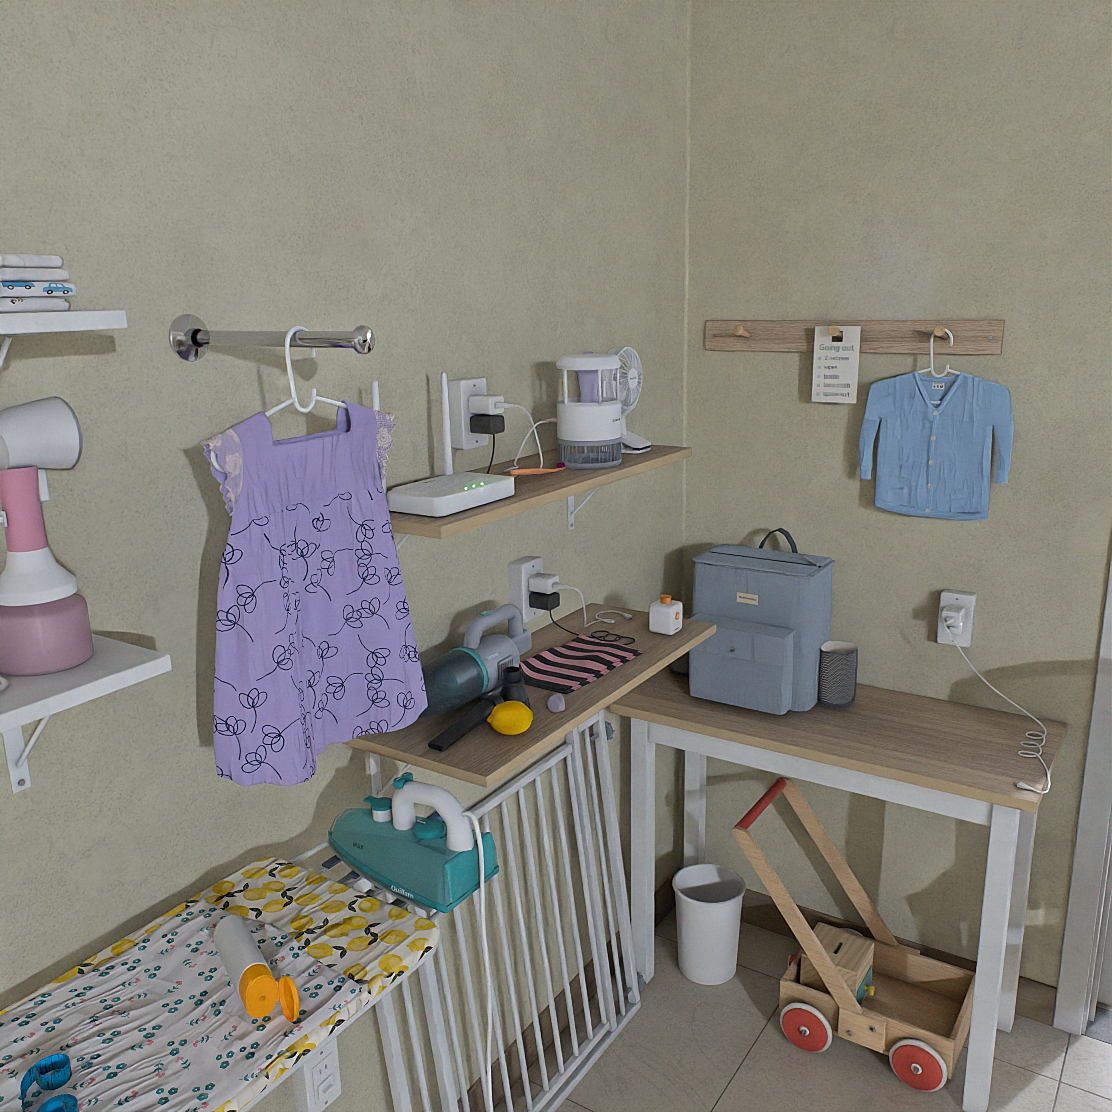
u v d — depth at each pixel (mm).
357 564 1290
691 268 2395
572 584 2148
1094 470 2024
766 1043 2295
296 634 1206
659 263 2292
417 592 1723
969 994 2240
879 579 2317
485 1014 2072
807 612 2182
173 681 1328
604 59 1999
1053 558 2103
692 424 2487
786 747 2087
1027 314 2026
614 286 2139
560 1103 2129
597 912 2252
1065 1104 2107
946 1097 2132
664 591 2524
